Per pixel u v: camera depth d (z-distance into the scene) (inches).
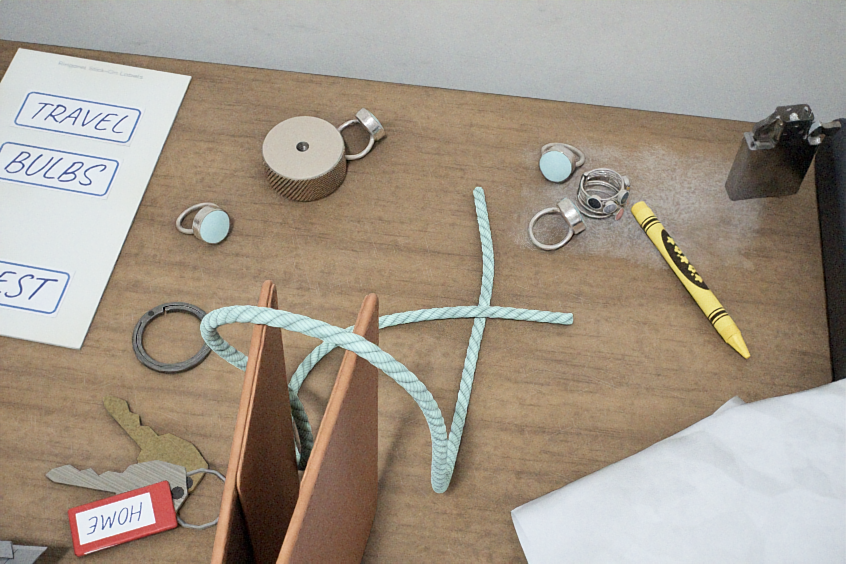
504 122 23.45
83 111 23.09
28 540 18.33
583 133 23.36
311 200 22.20
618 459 19.45
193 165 22.56
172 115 23.13
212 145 22.85
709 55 23.86
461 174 22.67
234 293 20.99
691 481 17.62
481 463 19.33
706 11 22.95
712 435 18.08
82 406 19.64
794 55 23.61
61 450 19.19
